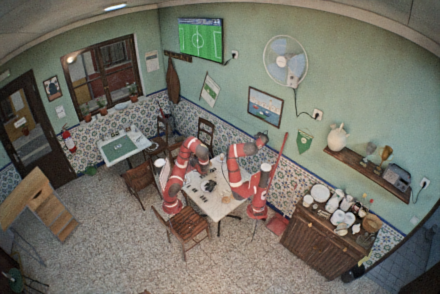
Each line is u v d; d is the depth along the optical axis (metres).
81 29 2.201
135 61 3.205
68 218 2.267
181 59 2.944
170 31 2.876
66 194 2.909
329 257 1.681
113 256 2.164
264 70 1.933
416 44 0.737
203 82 2.807
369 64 1.126
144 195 3.006
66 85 2.456
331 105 1.538
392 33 0.860
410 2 0.244
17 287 0.841
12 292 0.868
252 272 2.074
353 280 1.630
